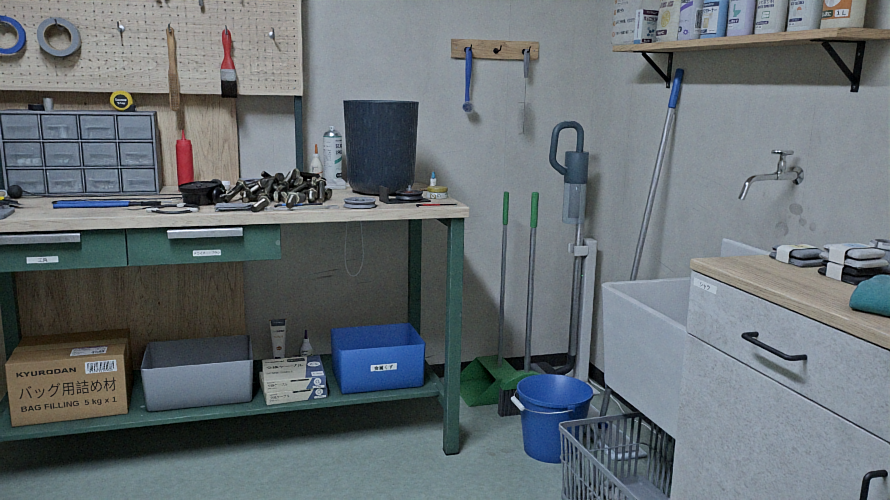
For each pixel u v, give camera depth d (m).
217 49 2.521
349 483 2.324
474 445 2.581
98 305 2.669
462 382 3.109
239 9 2.513
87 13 2.391
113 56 2.438
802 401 1.272
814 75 1.937
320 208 2.225
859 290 1.209
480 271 3.117
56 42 2.384
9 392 2.238
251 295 2.866
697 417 1.560
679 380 1.824
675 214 2.555
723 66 2.281
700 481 1.561
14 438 2.218
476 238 3.079
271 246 2.191
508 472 2.408
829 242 1.912
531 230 2.686
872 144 1.775
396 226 2.970
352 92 2.806
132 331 2.722
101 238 2.055
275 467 2.411
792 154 1.982
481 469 2.423
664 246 2.627
